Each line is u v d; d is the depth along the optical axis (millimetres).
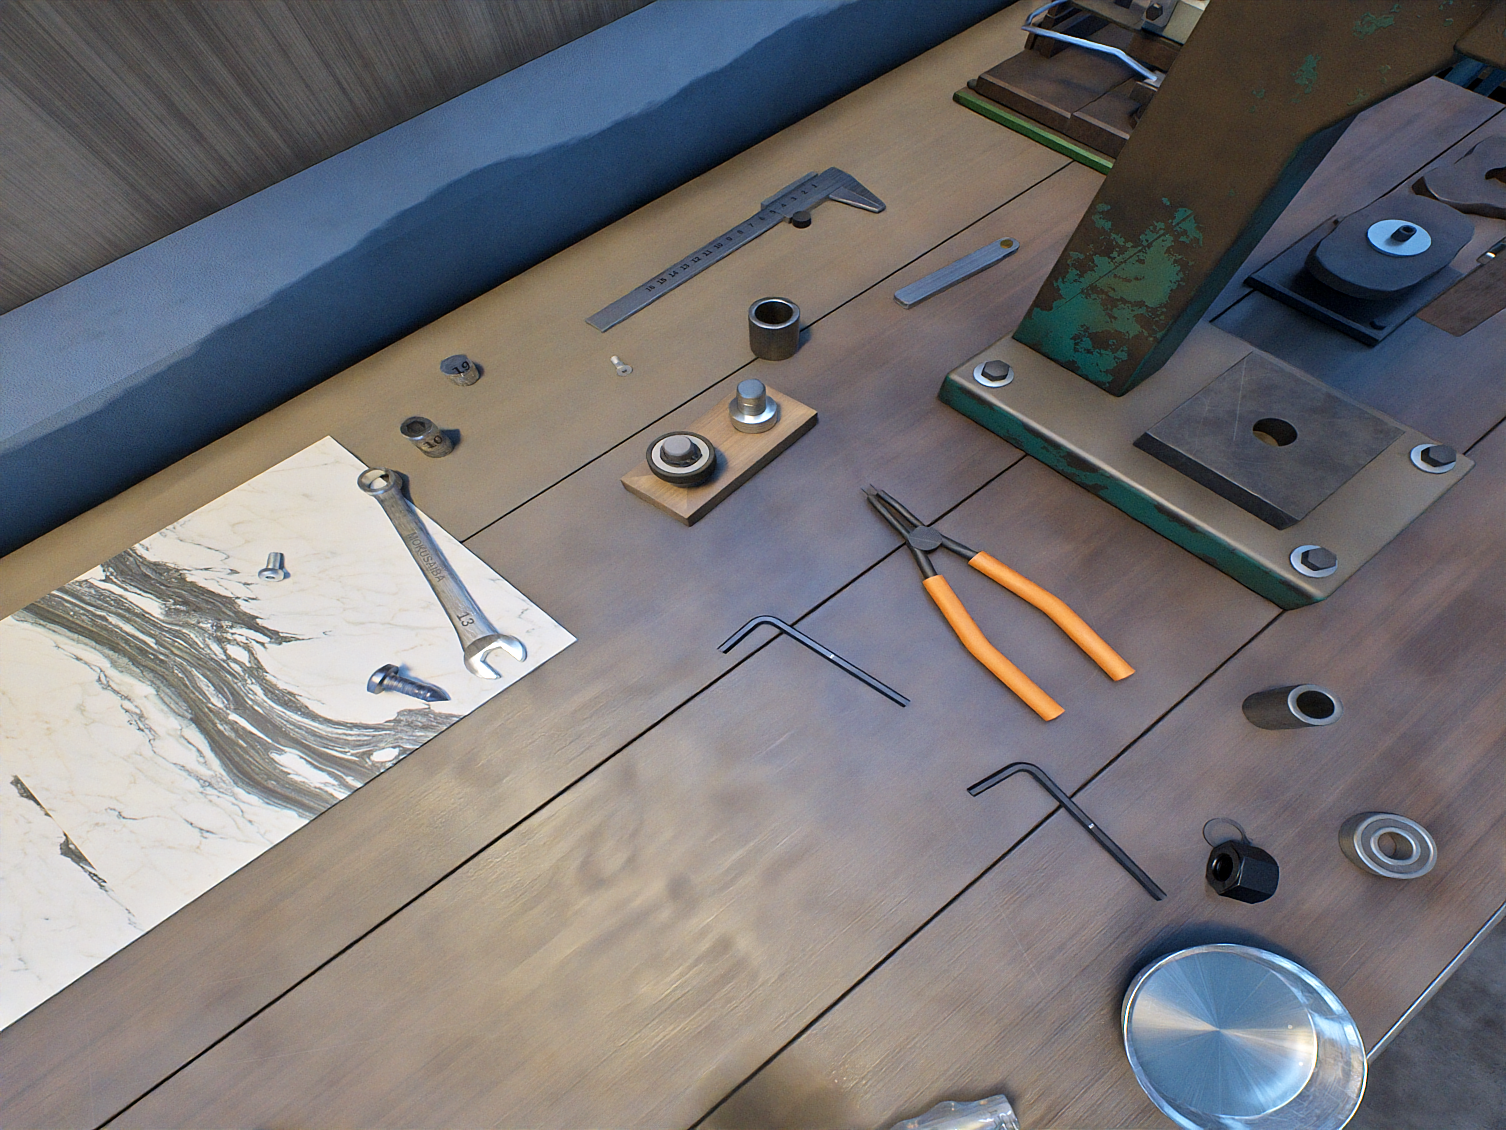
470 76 351
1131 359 380
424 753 375
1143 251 325
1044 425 406
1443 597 395
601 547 416
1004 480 427
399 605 401
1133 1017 315
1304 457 377
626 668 389
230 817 362
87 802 366
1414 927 336
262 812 362
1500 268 252
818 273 487
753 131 538
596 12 364
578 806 364
